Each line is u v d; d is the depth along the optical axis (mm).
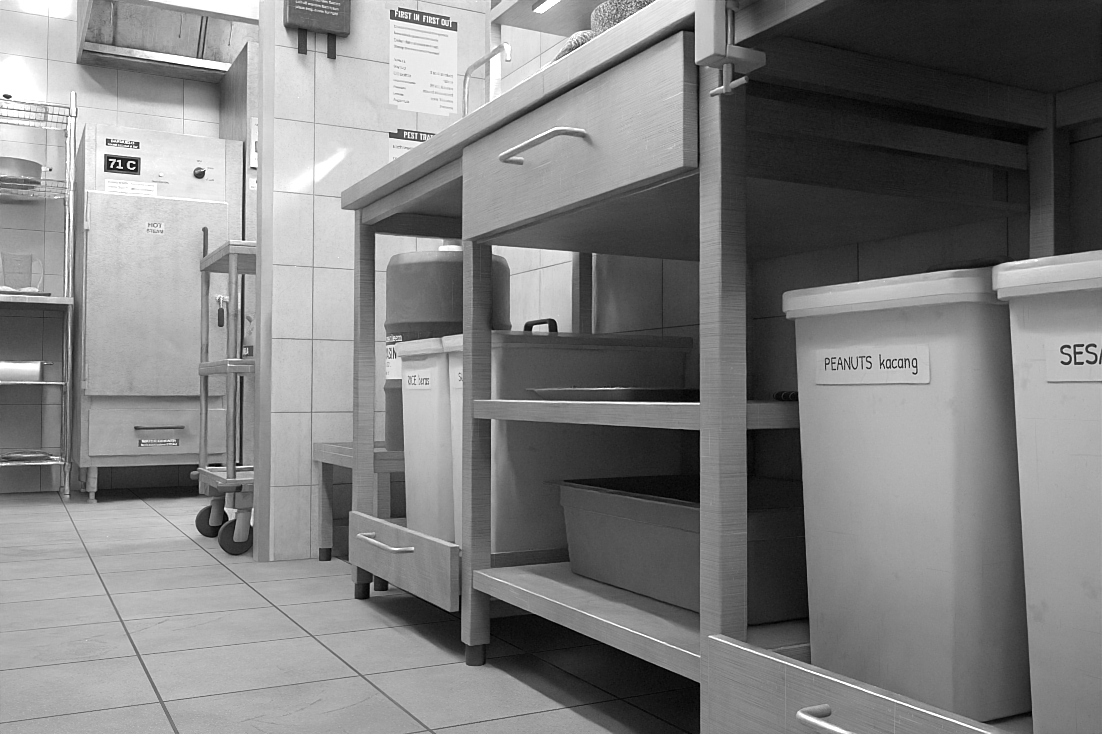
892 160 1307
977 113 1309
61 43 4748
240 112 4578
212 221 4352
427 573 1792
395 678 1608
